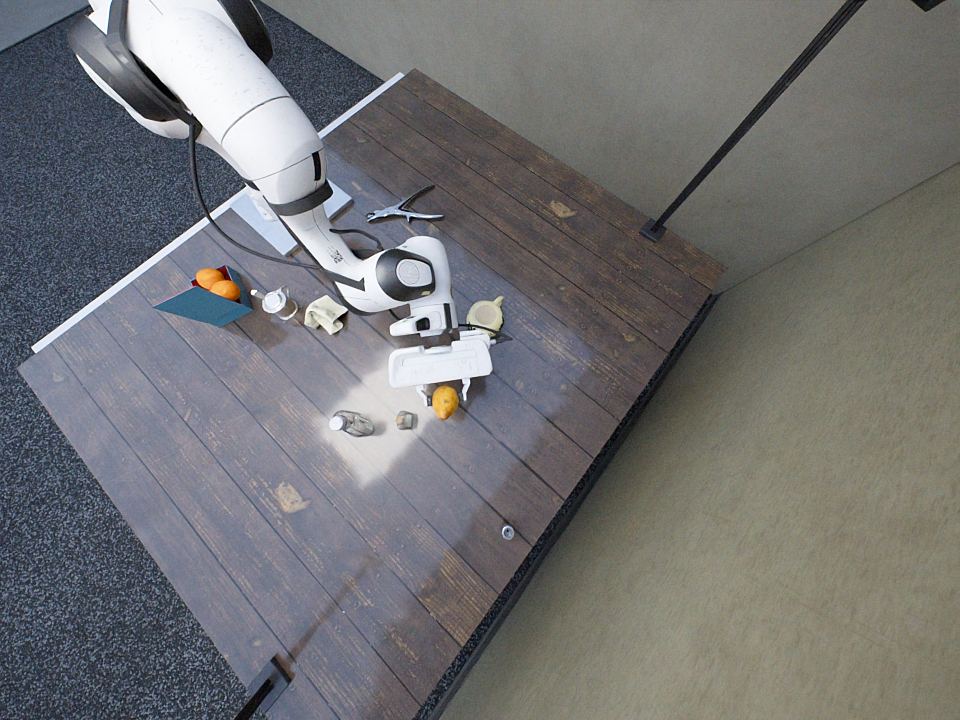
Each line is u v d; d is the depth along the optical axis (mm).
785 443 682
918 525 420
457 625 642
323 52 2266
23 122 2064
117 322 842
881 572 419
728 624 533
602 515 1117
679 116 1161
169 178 1924
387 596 657
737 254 1413
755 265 1396
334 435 754
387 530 693
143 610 1266
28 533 1348
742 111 1033
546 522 698
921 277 678
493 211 949
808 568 491
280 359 811
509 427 759
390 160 1009
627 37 1088
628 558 852
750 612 517
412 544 685
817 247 1127
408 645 632
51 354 815
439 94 1097
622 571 837
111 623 1253
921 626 361
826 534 502
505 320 843
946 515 405
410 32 1695
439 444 748
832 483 546
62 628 1248
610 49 1147
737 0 865
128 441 750
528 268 890
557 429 758
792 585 494
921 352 570
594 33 1143
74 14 2398
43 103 2115
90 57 338
